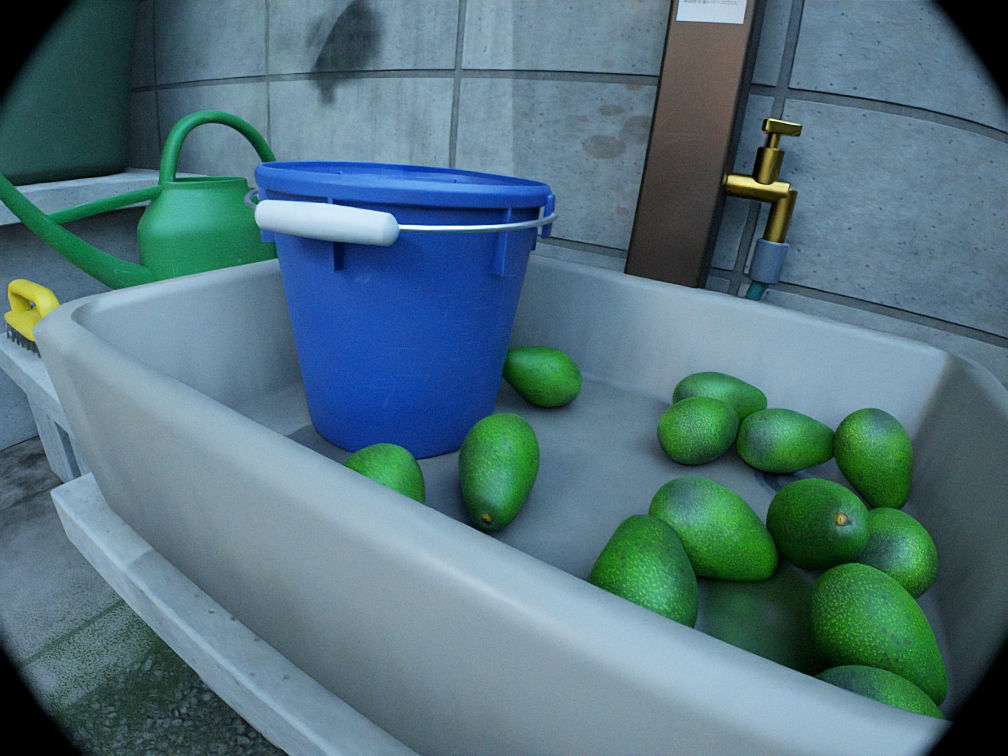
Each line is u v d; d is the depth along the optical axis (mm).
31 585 513
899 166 443
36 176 676
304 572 187
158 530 279
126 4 715
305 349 362
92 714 396
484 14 594
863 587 223
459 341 346
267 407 439
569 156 605
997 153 391
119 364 232
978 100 384
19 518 604
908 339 418
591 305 546
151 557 306
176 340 367
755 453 398
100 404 242
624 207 593
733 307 478
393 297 314
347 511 161
